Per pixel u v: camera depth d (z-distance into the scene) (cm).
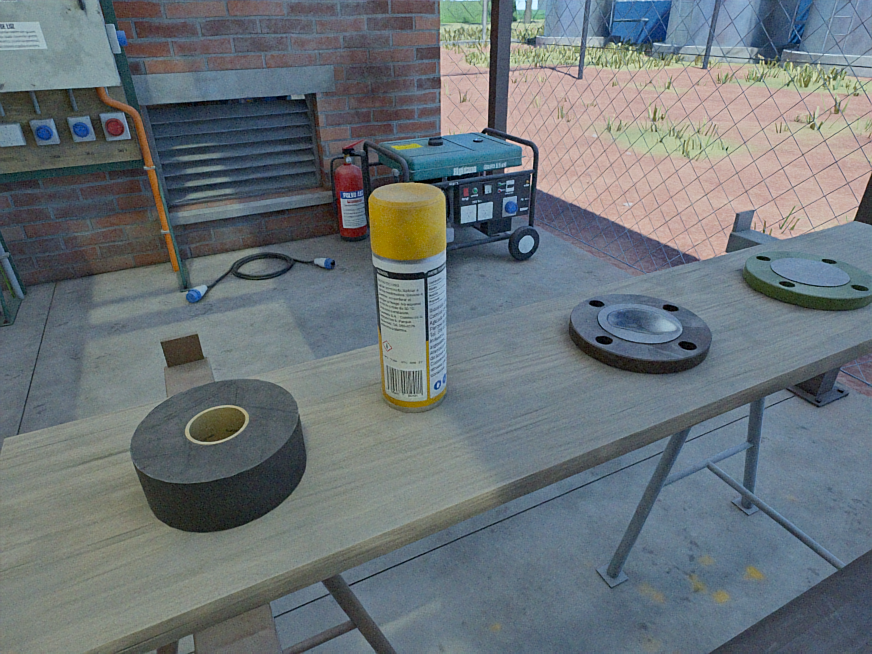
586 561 126.8
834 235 90.9
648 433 50.3
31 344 213.1
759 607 116.7
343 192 290.5
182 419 43.7
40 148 228.5
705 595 119.2
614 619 114.7
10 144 220.1
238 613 37.1
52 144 229.7
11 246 248.9
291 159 296.7
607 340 60.4
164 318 230.0
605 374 57.1
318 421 51.1
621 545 120.0
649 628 113.0
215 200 287.3
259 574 37.2
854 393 180.5
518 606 117.5
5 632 33.9
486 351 61.2
